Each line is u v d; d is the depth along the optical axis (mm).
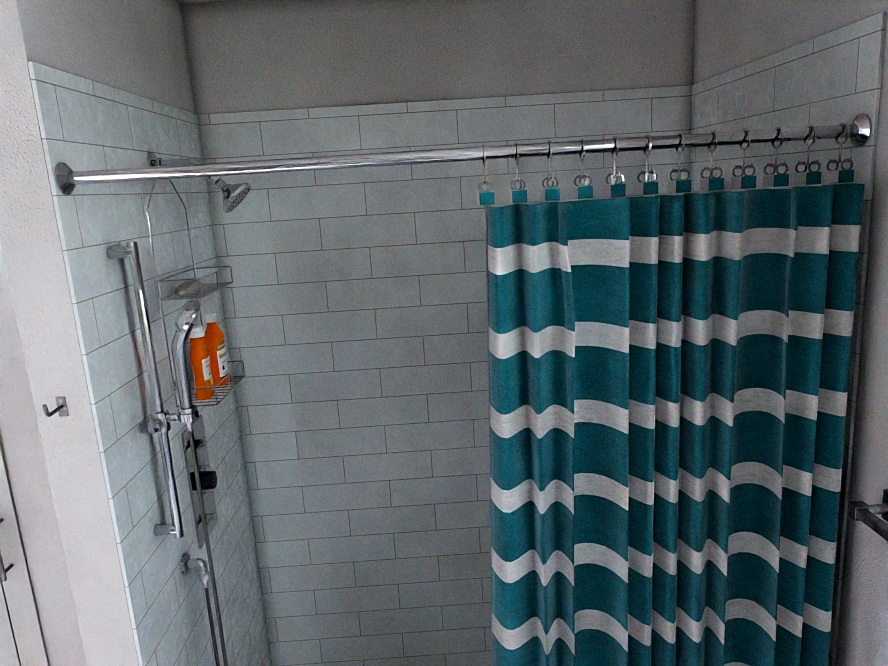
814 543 1352
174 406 1652
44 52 1191
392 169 2019
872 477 1280
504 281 1195
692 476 1298
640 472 1294
